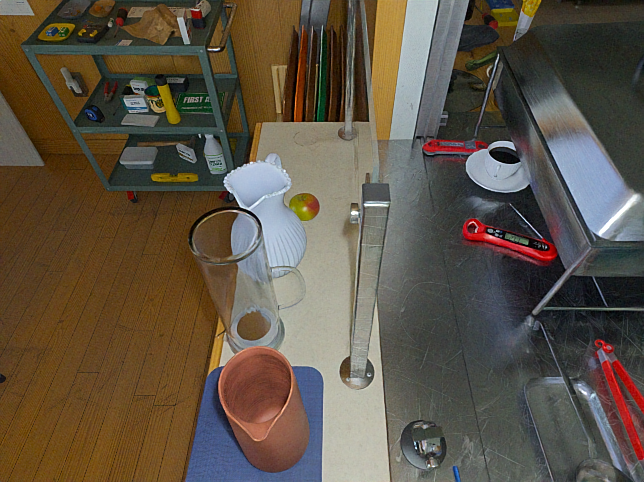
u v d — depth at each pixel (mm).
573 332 761
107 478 1464
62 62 2118
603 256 643
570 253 678
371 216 399
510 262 858
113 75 2125
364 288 496
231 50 2014
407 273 843
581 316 780
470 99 1290
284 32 1973
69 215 2233
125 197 2308
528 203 958
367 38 1098
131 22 1735
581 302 798
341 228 924
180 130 1853
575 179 660
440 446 599
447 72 977
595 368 720
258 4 1883
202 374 1680
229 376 500
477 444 647
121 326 1821
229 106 1935
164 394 1635
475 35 1497
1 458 1515
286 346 755
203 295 1908
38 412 1608
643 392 695
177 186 2115
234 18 1931
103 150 2520
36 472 1483
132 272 1996
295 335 767
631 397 690
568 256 683
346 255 878
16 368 1717
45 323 1839
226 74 2104
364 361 657
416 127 1074
